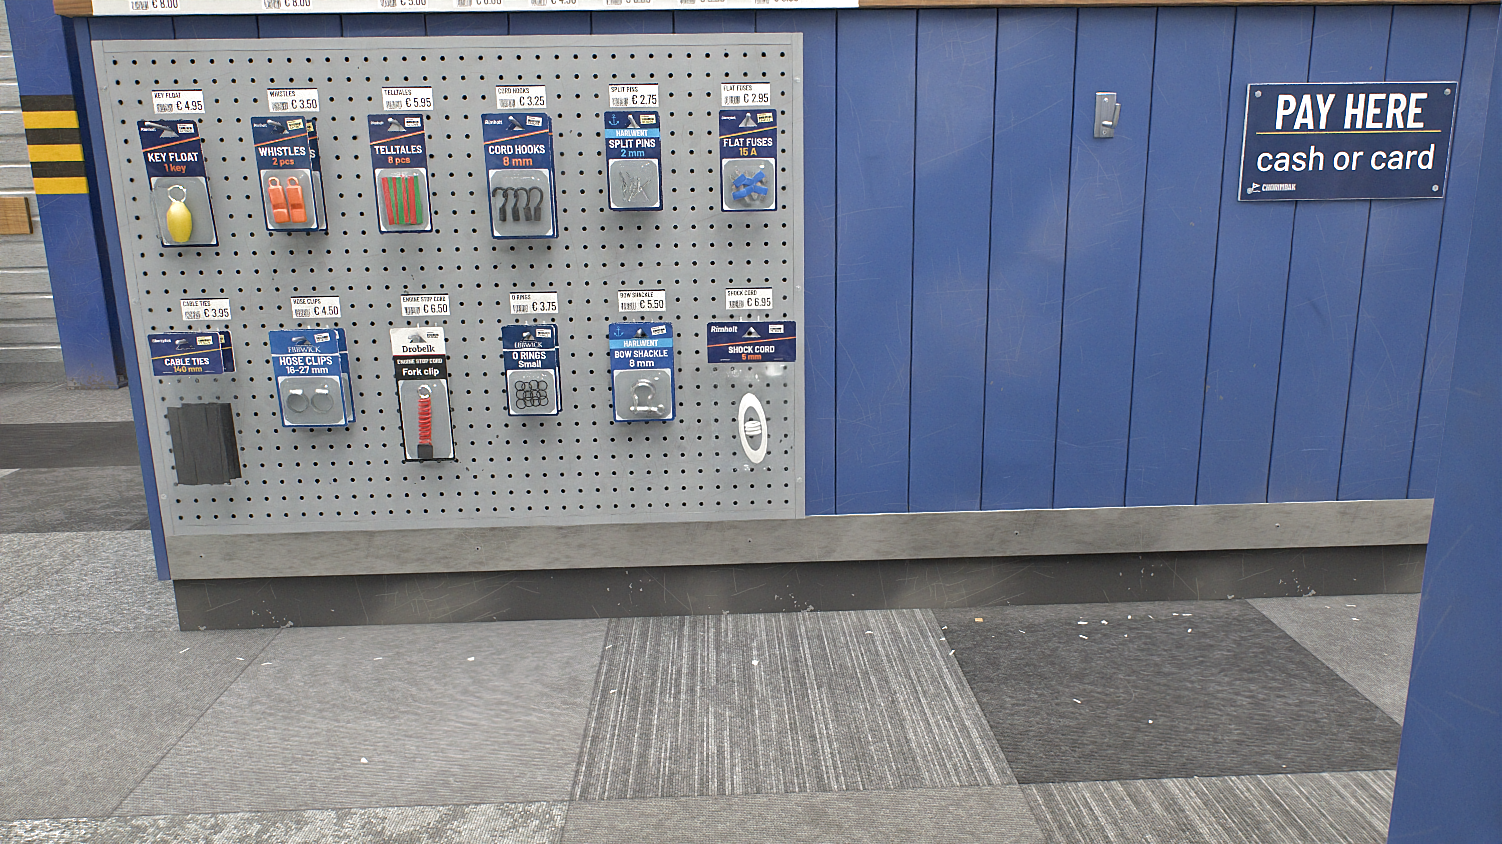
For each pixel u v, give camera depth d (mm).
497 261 1492
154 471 1572
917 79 1490
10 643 1615
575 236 1488
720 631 1622
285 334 1443
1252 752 1267
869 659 1522
